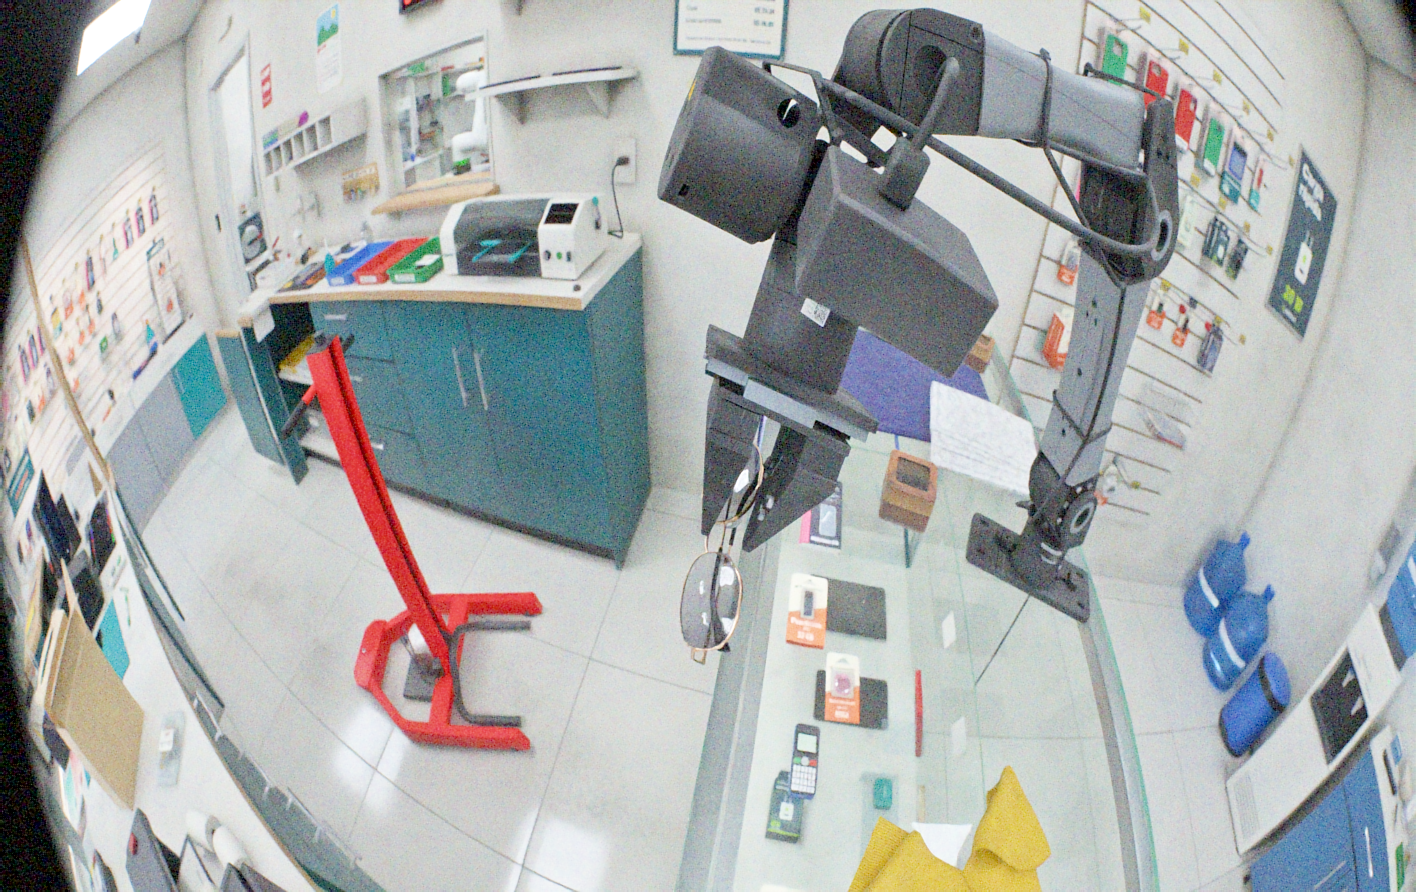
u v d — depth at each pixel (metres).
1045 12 0.838
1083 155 0.208
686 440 1.844
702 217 0.225
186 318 1.528
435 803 1.033
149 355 1.164
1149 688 1.409
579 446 1.385
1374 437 0.523
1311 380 0.960
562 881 0.985
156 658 0.270
